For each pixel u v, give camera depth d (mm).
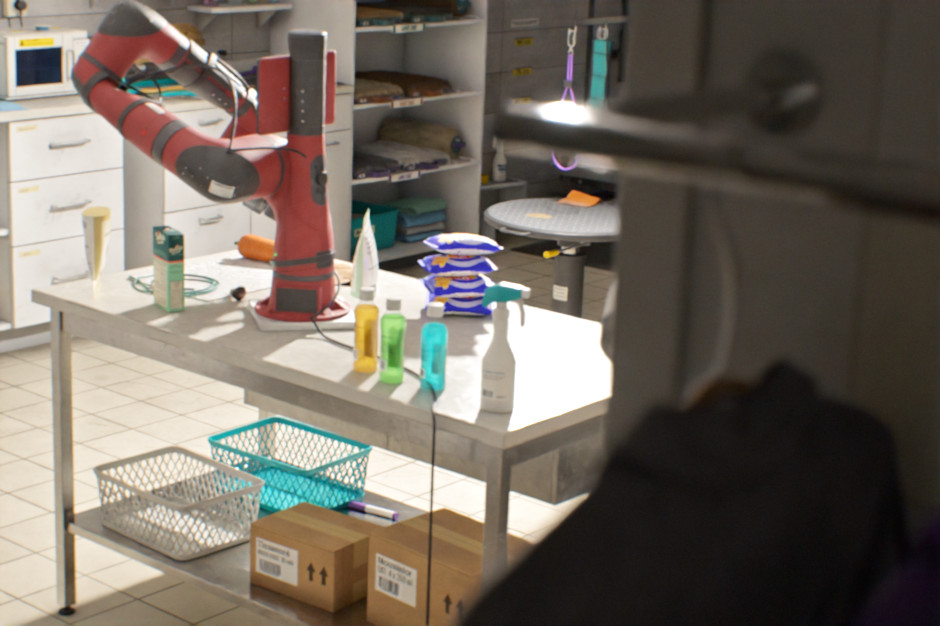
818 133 1180
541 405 3343
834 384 1204
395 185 8379
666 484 884
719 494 925
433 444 3266
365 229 4042
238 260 4380
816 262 1197
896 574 759
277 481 4242
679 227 1250
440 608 3536
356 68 8022
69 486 4158
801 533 1036
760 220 1220
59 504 4163
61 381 4080
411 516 4293
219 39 7377
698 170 911
